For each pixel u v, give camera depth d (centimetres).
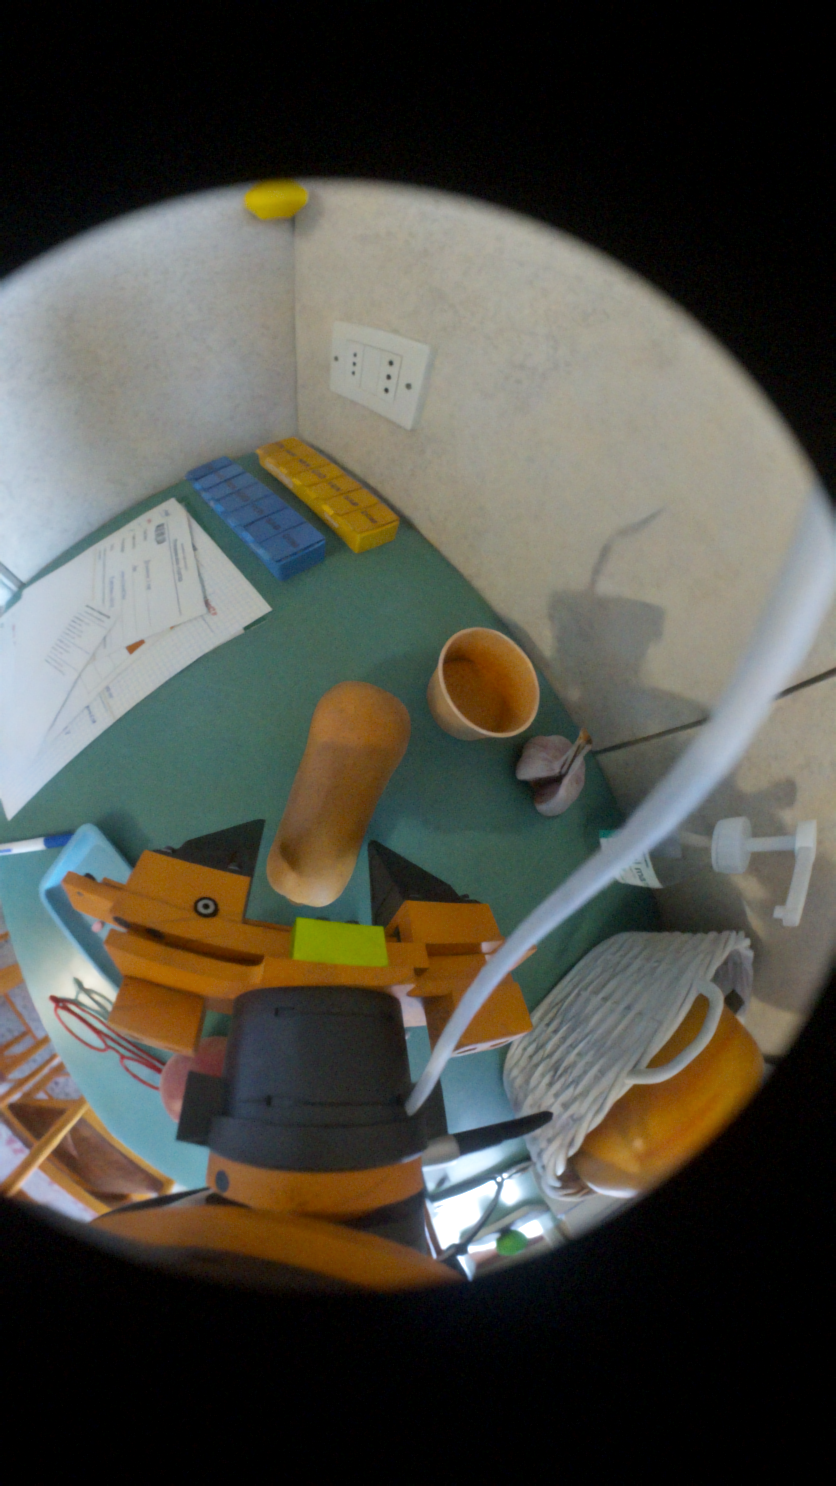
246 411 23.9
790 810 5.3
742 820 7.7
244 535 22.5
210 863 11.4
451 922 10.9
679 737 13.6
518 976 18.1
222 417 23.3
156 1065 14.8
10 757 20.1
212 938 8.3
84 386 11.9
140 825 20.0
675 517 7.6
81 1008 15.7
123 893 8.5
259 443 29.0
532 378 8.4
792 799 5.1
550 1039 13.2
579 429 8.9
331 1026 6.1
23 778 19.9
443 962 10.0
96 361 10.3
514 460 14.0
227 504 23.4
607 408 6.6
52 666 21.7
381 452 22.9
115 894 9.3
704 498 5.4
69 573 24.1
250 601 23.6
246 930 8.9
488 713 21.8
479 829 20.6
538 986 17.8
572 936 18.7
